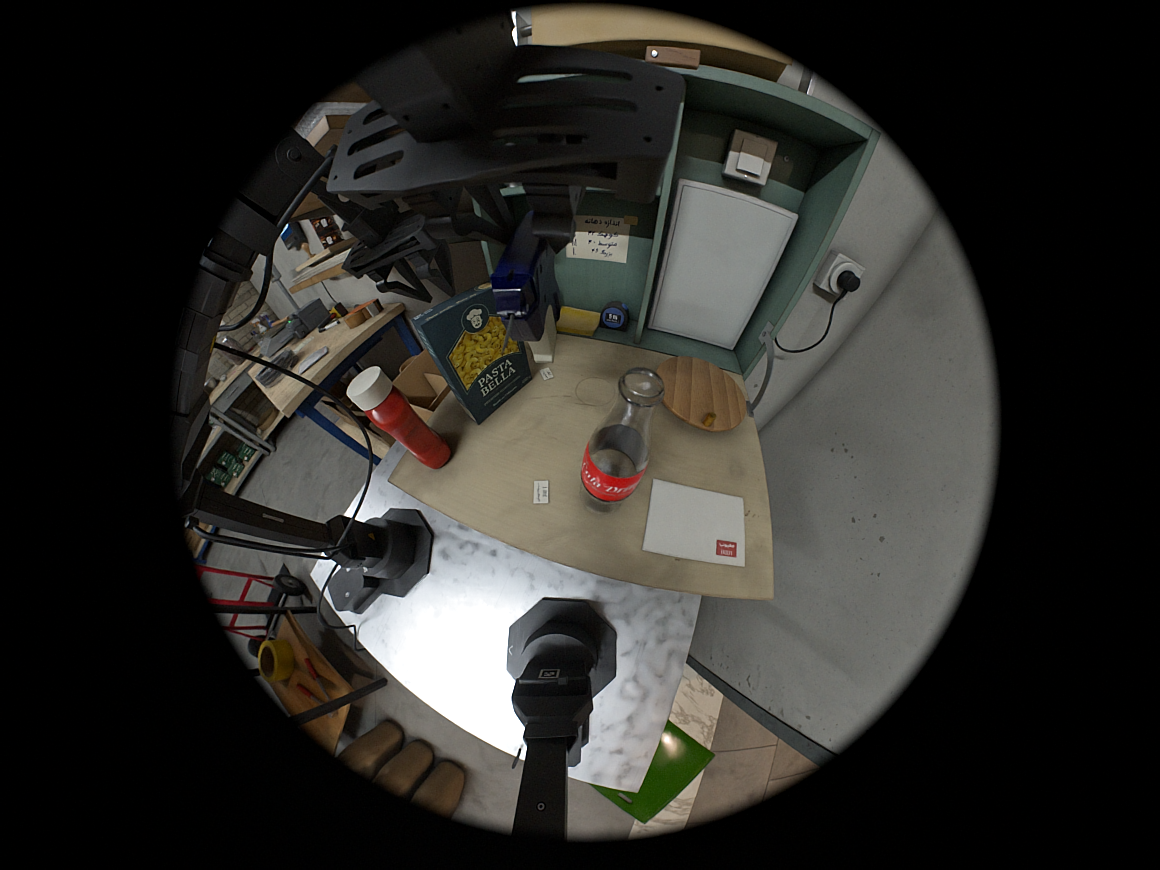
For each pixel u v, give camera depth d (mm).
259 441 950
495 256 392
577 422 348
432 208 67
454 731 398
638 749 168
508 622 312
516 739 177
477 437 327
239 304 669
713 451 318
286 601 518
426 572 343
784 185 200
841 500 315
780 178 194
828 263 257
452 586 341
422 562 353
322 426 503
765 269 310
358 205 94
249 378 799
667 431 340
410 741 317
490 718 197
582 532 250
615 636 298
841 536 286
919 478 154
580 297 537
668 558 230
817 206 174
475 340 256
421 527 397
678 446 324
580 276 488
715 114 154
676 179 266
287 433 1242
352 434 1099
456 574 356
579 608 329
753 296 361
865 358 296
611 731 193
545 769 72
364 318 609
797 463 491
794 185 191
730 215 263
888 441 228
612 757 160
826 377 422
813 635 241
